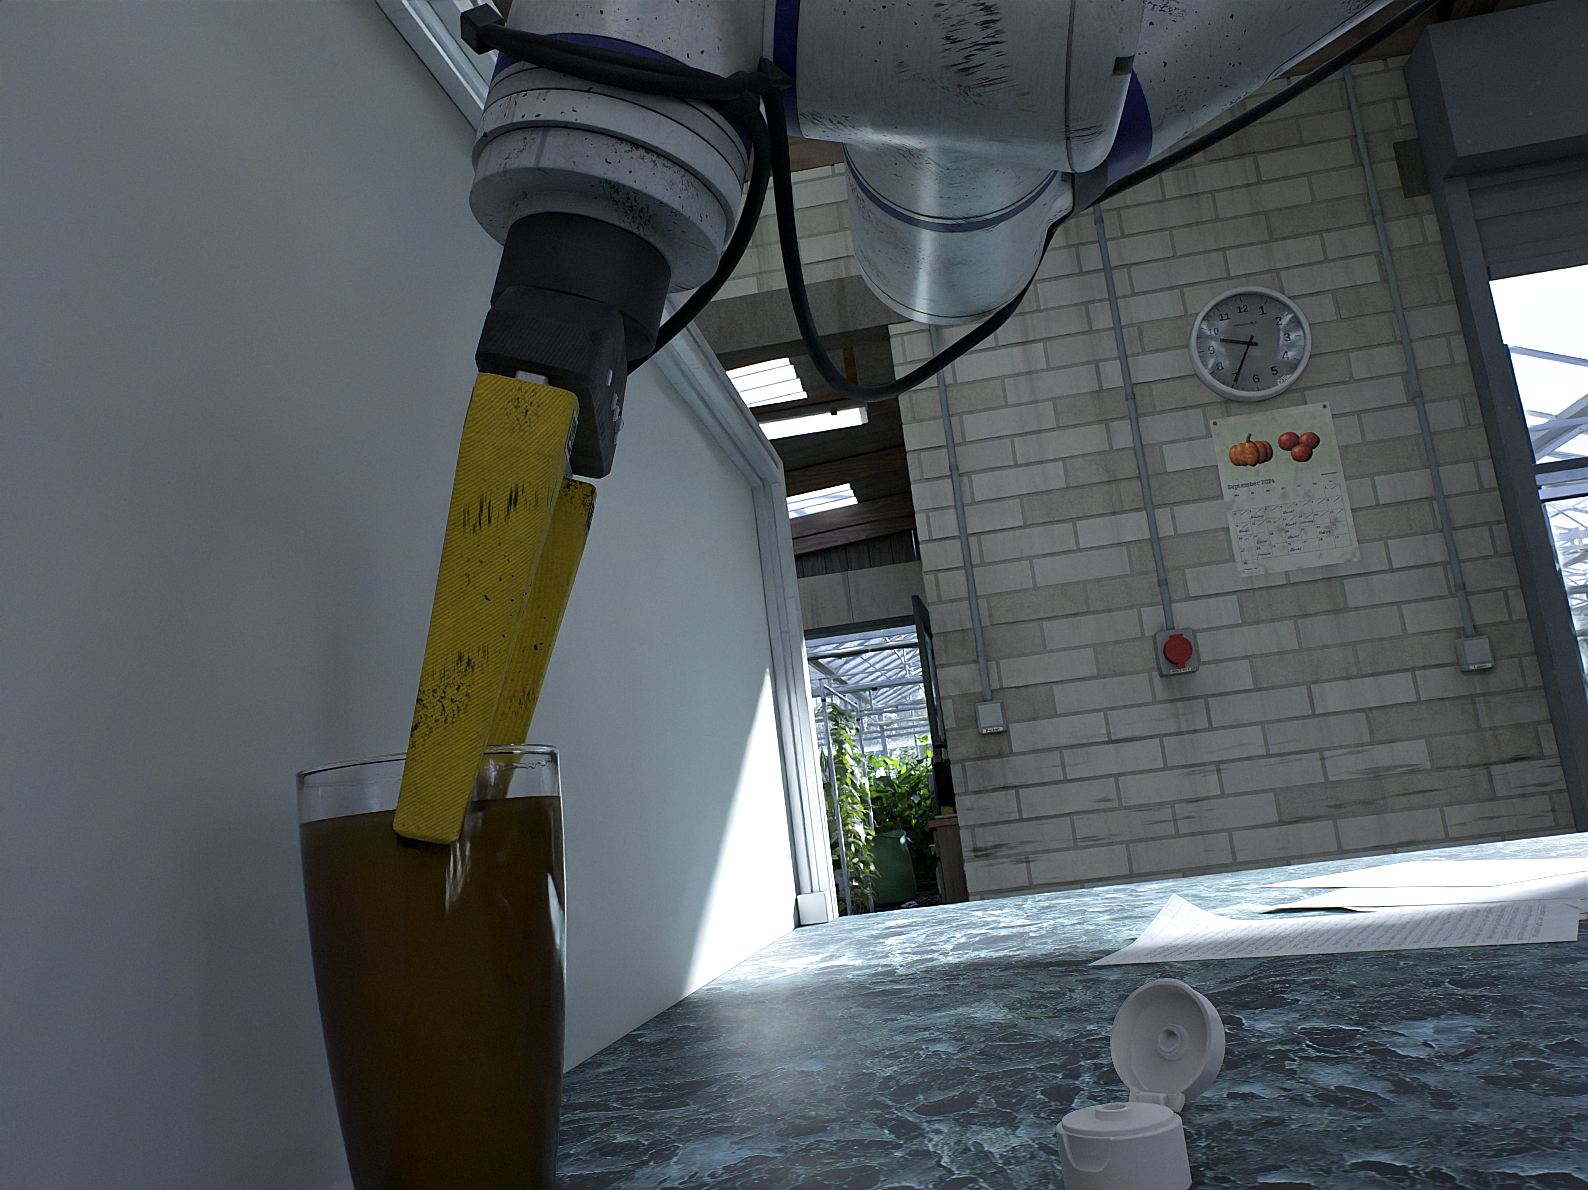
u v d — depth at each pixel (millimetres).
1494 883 1080
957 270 597
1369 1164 385
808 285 3582
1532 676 3131
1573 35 3165
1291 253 3391
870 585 8199
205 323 469
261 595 479
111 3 440
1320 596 3237
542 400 399
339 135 604
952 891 5597
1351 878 1296
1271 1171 390
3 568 352
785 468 6802
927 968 991
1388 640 3197
